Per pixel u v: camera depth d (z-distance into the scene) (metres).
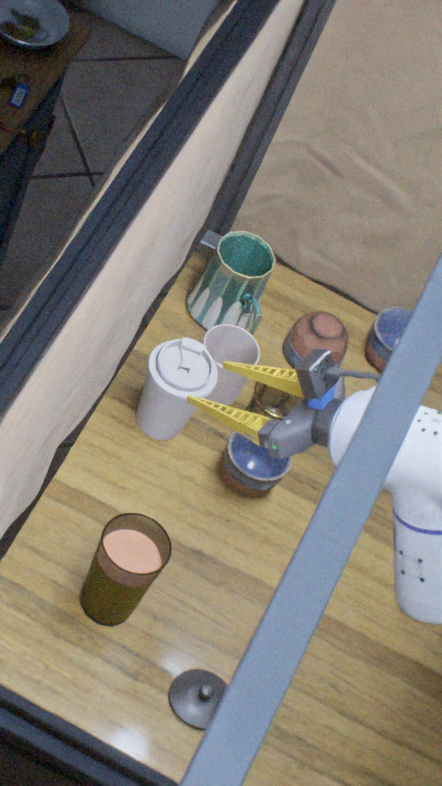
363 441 1.449
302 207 2.794
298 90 2.645
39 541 2.484
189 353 2.557
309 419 2.194
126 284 2.297
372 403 1.473
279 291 2.840
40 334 1.457
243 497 2.603
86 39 3.109
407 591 2.188
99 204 1.550
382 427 1.461
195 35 4.325
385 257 2.782
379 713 2.451
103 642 2.418
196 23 4.301
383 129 2.625
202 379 2.543
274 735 2.396
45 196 4.037
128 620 2.445
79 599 2.447
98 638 2.420
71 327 1.921
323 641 2.496
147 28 4.370
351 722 2.434
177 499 2.575
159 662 2.420
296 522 2.599
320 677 2.462
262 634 1.326
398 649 2.516
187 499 2.579
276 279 2.853
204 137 2.184
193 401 2.284
